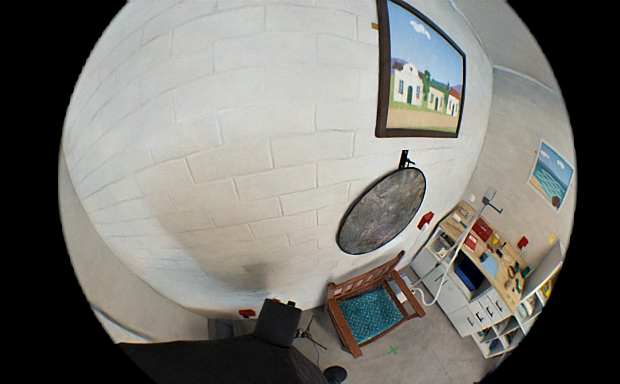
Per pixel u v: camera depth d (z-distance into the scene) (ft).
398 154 1.658
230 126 0.965
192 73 0.647
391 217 2.204
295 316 0.861
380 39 0.883
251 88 0.884
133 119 0.528
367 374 1.697
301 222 1.682
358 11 0.714
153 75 0.472
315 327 3.517
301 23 0.711
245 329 3.136
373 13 0.736
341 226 1.846
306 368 0.516
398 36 0.883
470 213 3.738
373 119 1.319
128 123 0.508
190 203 1.117
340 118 1.220
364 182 1.688
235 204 1.296
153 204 0.938
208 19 0.447
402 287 2.910
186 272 1.540
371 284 3.751
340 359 2.386
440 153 2.014
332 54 0.913
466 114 1.839
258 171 1.222
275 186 1.347
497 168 2.523
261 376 0.278
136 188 0.776
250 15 0.561
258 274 2.009
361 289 3.648
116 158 0.528
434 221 3.670
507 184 2.143
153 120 0.652
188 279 1.637
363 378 1.576
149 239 1.055
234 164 1.118
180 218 1.137
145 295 1.118
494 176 2.677
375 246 2.569
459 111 1.676
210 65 0.677
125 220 0.785
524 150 1.308
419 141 1.682
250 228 1.495
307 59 0.891
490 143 2.660
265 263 1.897
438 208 3.239
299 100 1.043
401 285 2.967
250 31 0.643
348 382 1.516
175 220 1.122
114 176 0.561
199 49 0.569
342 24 0.776
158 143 0.757
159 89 0.566
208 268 1.625
